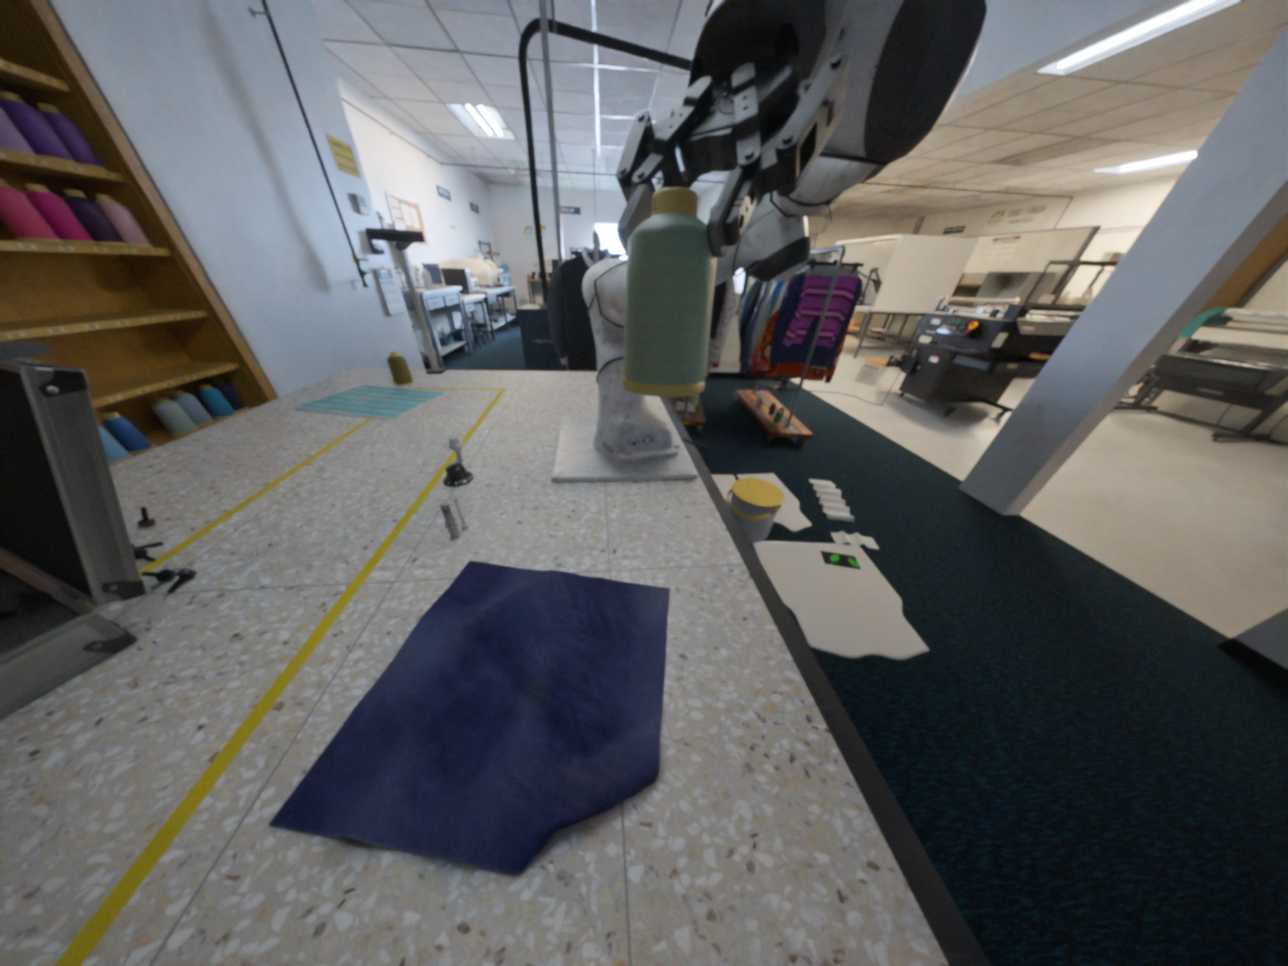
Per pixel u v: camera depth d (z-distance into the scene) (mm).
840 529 1875
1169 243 1434
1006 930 729
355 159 2315
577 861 257
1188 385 3497
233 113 1550
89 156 845
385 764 301
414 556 517
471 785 290
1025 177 5679
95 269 942
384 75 3388
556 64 3077
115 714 328
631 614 442
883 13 247
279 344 1753
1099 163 4910
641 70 3103
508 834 267
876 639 1307
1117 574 1656
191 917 229
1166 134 3924
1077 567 1687
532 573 495
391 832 265
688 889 248
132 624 407
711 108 205
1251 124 1249
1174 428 3476
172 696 343
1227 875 809
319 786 287
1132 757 1007
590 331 2208
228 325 1112
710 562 529
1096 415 1692
